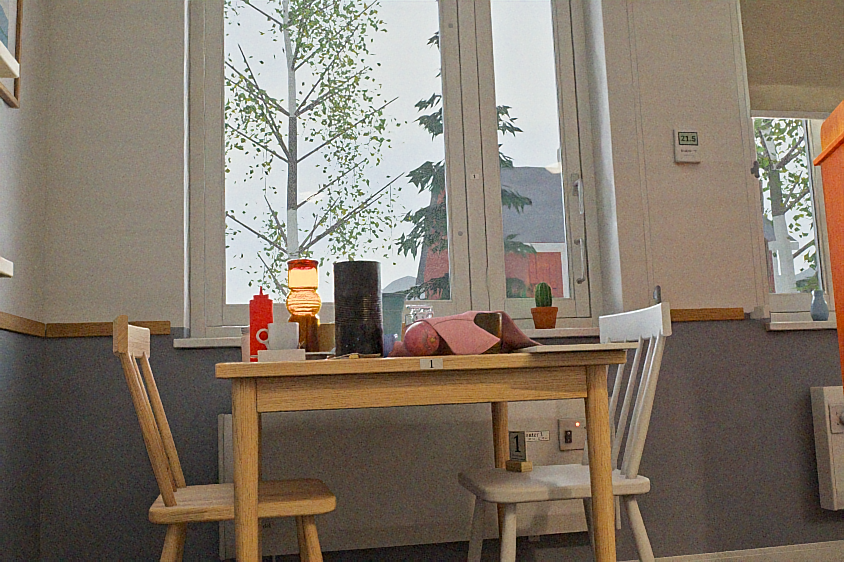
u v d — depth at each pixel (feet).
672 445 8.452
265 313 6.044
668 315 5.844
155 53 7.964
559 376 5.197
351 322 5.175
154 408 6.298
